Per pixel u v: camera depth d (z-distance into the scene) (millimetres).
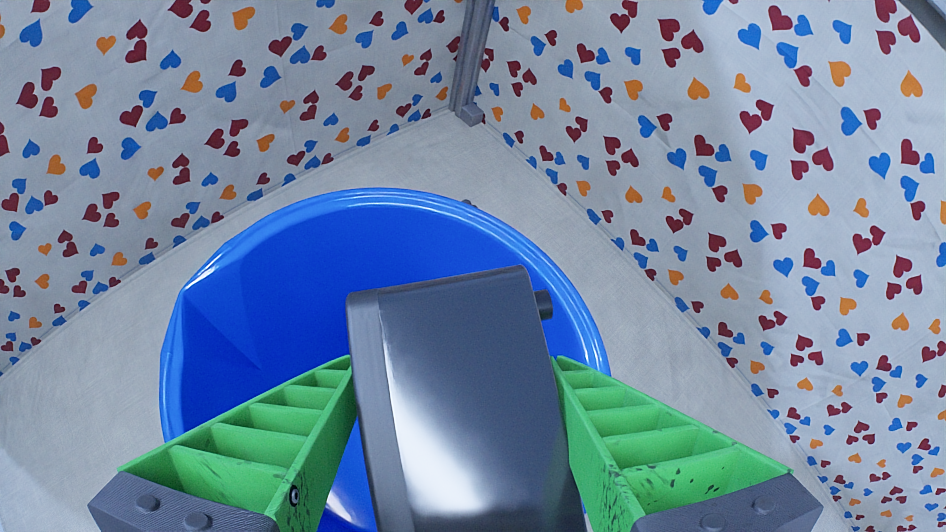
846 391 385
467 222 300
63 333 423
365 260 346
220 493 64
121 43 291
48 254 356
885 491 322
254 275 282
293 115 539
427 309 109
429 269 354
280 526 53
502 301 110
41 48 213
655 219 566
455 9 586
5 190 257
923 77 180
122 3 261
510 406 98
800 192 370
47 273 367
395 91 642
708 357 564
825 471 440
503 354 104
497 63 652
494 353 104
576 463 86
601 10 462
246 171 548
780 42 309
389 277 370
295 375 415
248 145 519
